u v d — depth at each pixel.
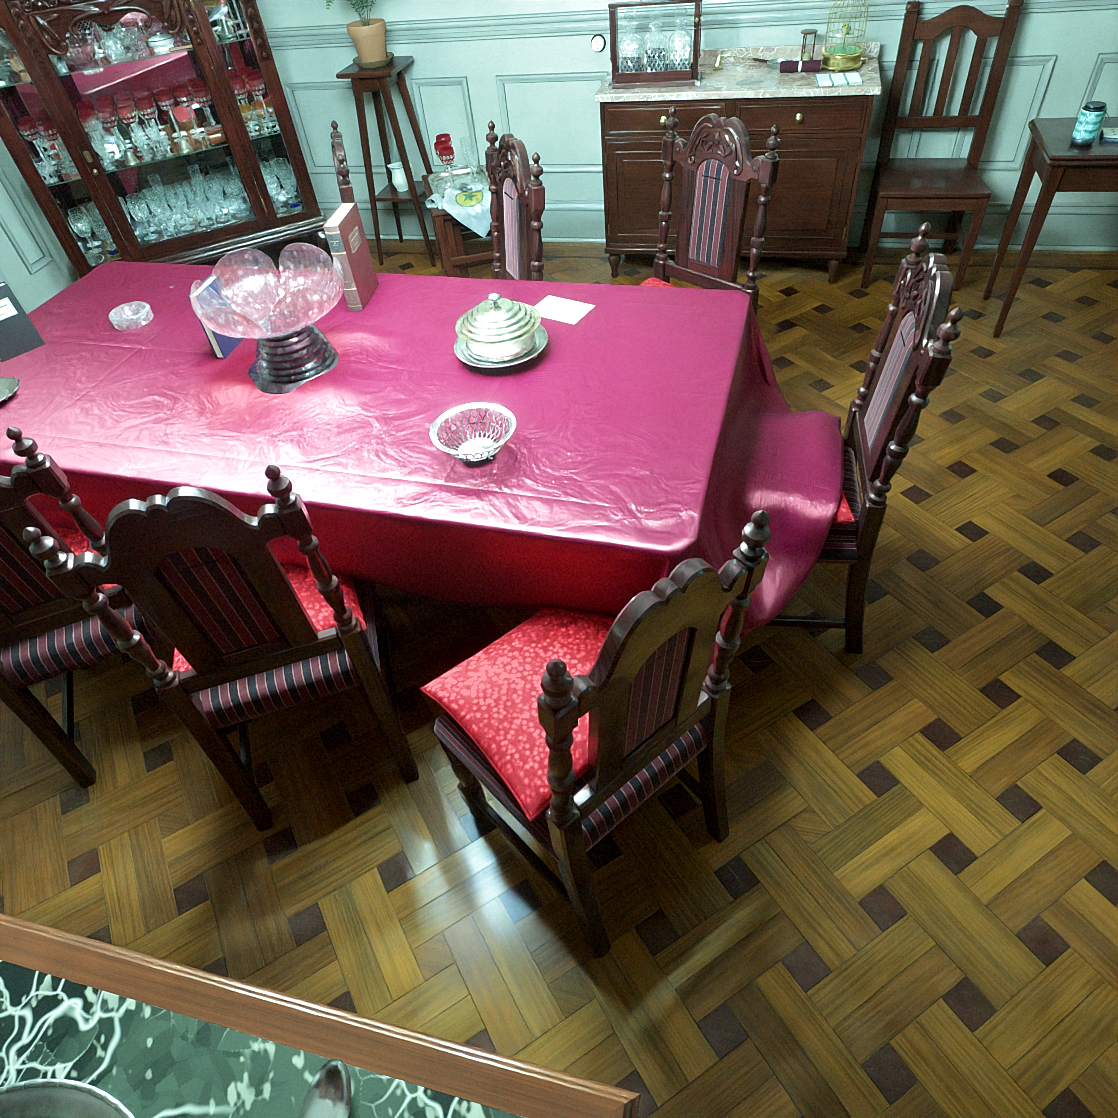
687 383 1.864
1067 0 3.106
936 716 2.030
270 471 1.289
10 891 1.922
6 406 2.084
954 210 3.666
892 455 1.686
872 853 1.795
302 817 1.991
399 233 4.500
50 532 1.635
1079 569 2.337
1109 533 2.428
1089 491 2.568
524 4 3.595
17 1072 0.705
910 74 3.422
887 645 2.204
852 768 1.949
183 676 1.618
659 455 1.678
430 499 1.643
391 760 2.087
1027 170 3.080
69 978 0.759
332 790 2.039
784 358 3.303
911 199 3.340
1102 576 2.310
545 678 0.976
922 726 2.013
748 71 3.389
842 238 3.537
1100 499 2.537
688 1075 1.523
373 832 1.944
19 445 1.473
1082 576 2.317
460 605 2.464
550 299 2.229
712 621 1.200
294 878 1.879
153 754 2.170
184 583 1.416
